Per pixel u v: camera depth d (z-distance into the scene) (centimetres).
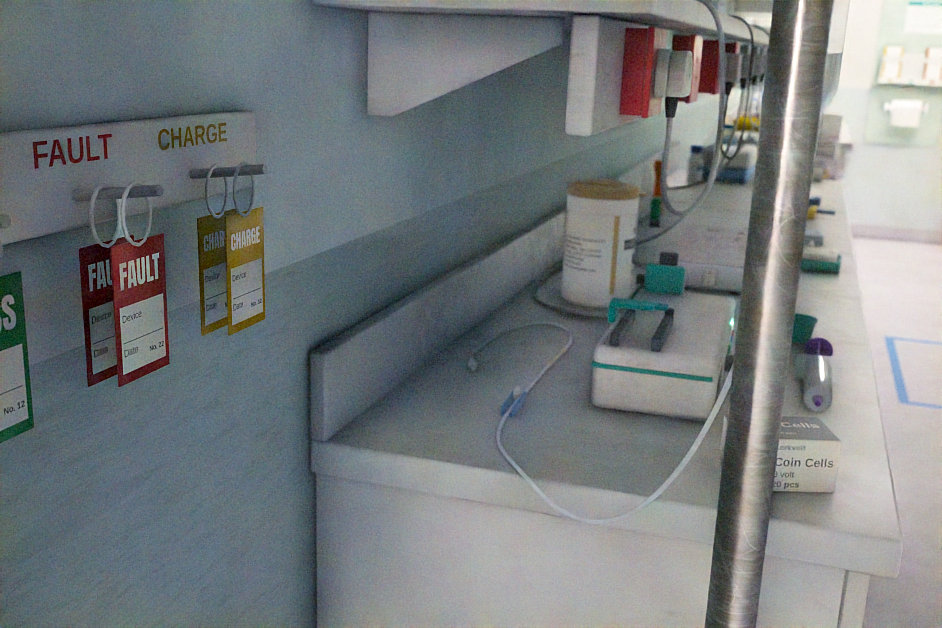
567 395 112.4
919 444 345.7
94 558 68.3
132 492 71.5
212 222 70.6
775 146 43.7
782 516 84.8
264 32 81.1
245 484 86.9
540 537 92.8
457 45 96.2
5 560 60.3
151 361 62.1
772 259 44.8
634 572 90.5
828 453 88.7
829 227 230.6
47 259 60.7
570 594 93.2
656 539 89.1
